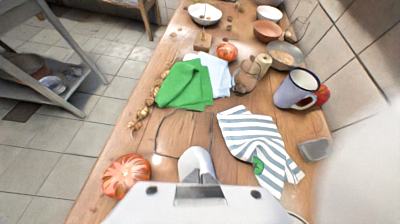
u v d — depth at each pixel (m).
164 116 0.392
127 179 0.261
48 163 1.010
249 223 0.055
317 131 0.437
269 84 0.517
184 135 0.372
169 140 0.359
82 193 0.280
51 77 1.037
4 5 0.649
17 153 1.016
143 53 1.727
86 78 1.426
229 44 0.531
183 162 0.251
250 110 0.443
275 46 0.586
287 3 0.897
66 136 1.119
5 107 1.171
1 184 0.916
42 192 0.923
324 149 0.377
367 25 0.395
